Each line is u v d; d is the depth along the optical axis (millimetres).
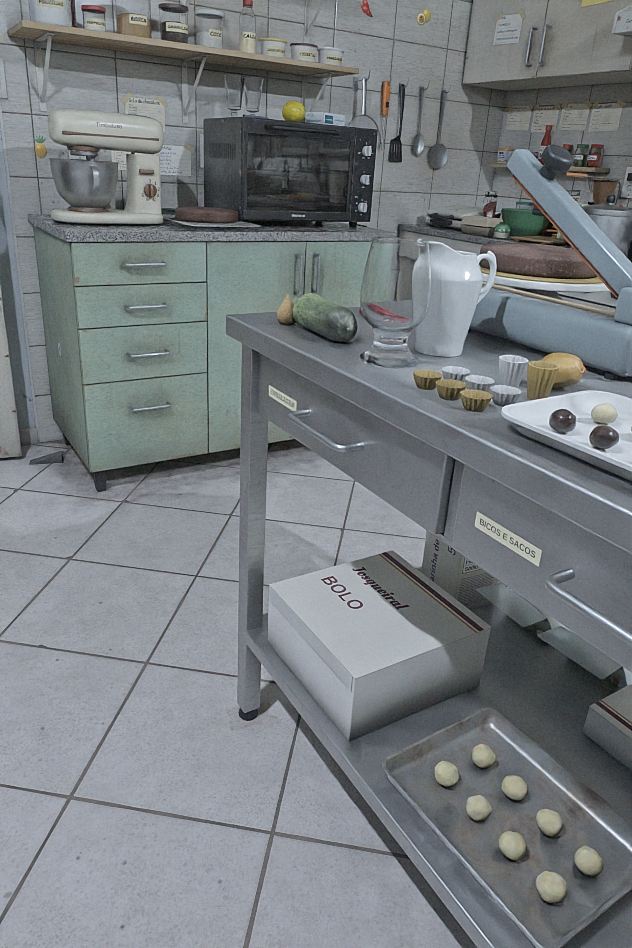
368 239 2528
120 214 2213
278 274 2403
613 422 739
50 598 1830
